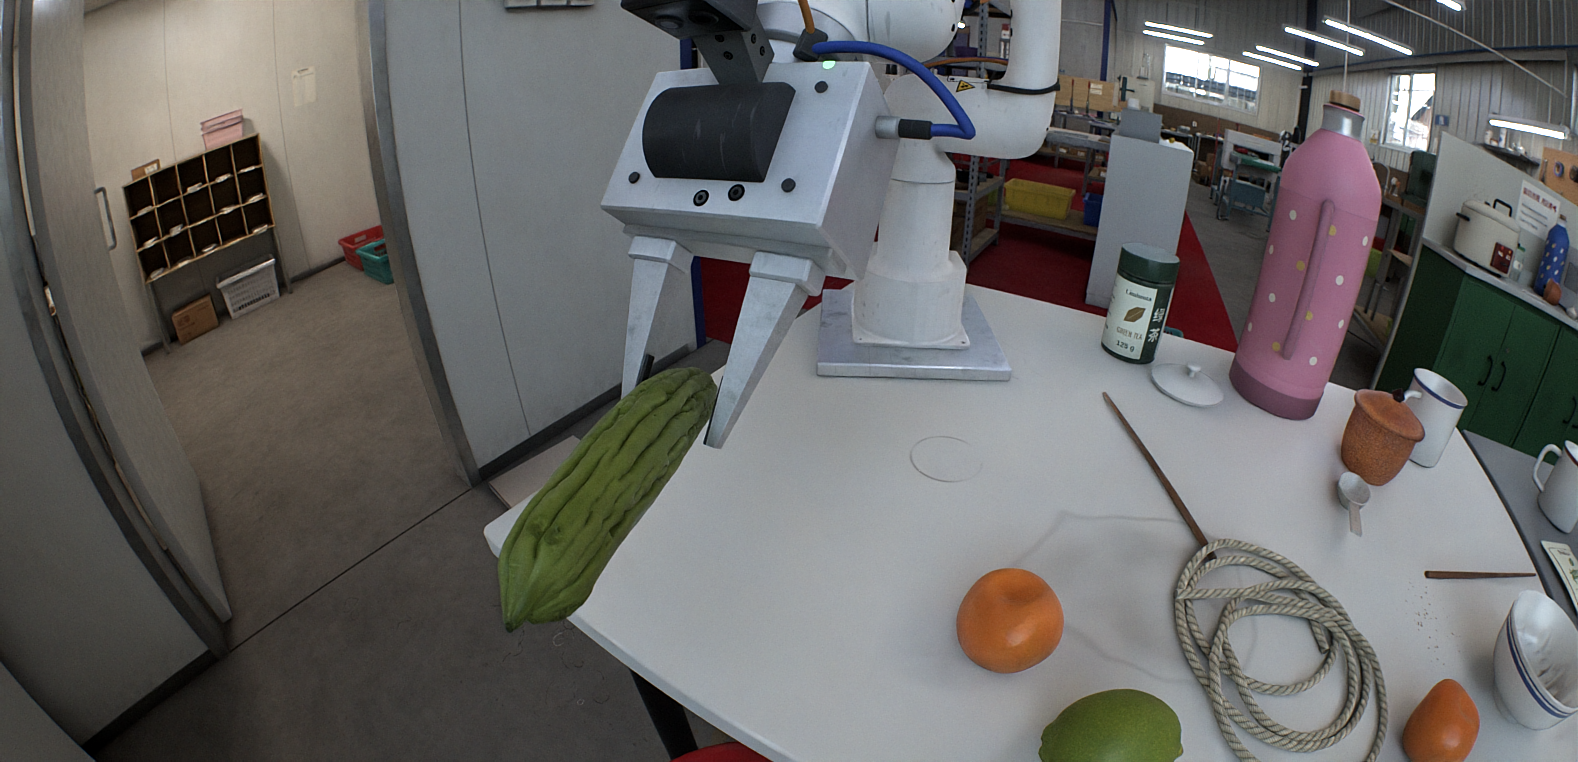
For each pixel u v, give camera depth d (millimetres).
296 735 659
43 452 333
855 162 237
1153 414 514
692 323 2176
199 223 2197
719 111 224
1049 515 397
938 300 584
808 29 240
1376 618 246
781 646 304
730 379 248
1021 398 545
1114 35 9069
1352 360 2177
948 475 444
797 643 306
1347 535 327
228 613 830
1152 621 298
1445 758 110
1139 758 175
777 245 247
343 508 1295
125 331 844
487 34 1131
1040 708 257
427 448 1595
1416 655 202
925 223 565
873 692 275
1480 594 214
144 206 1893
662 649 298
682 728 536
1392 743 157
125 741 367
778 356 621
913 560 364
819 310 733
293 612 932
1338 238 394
